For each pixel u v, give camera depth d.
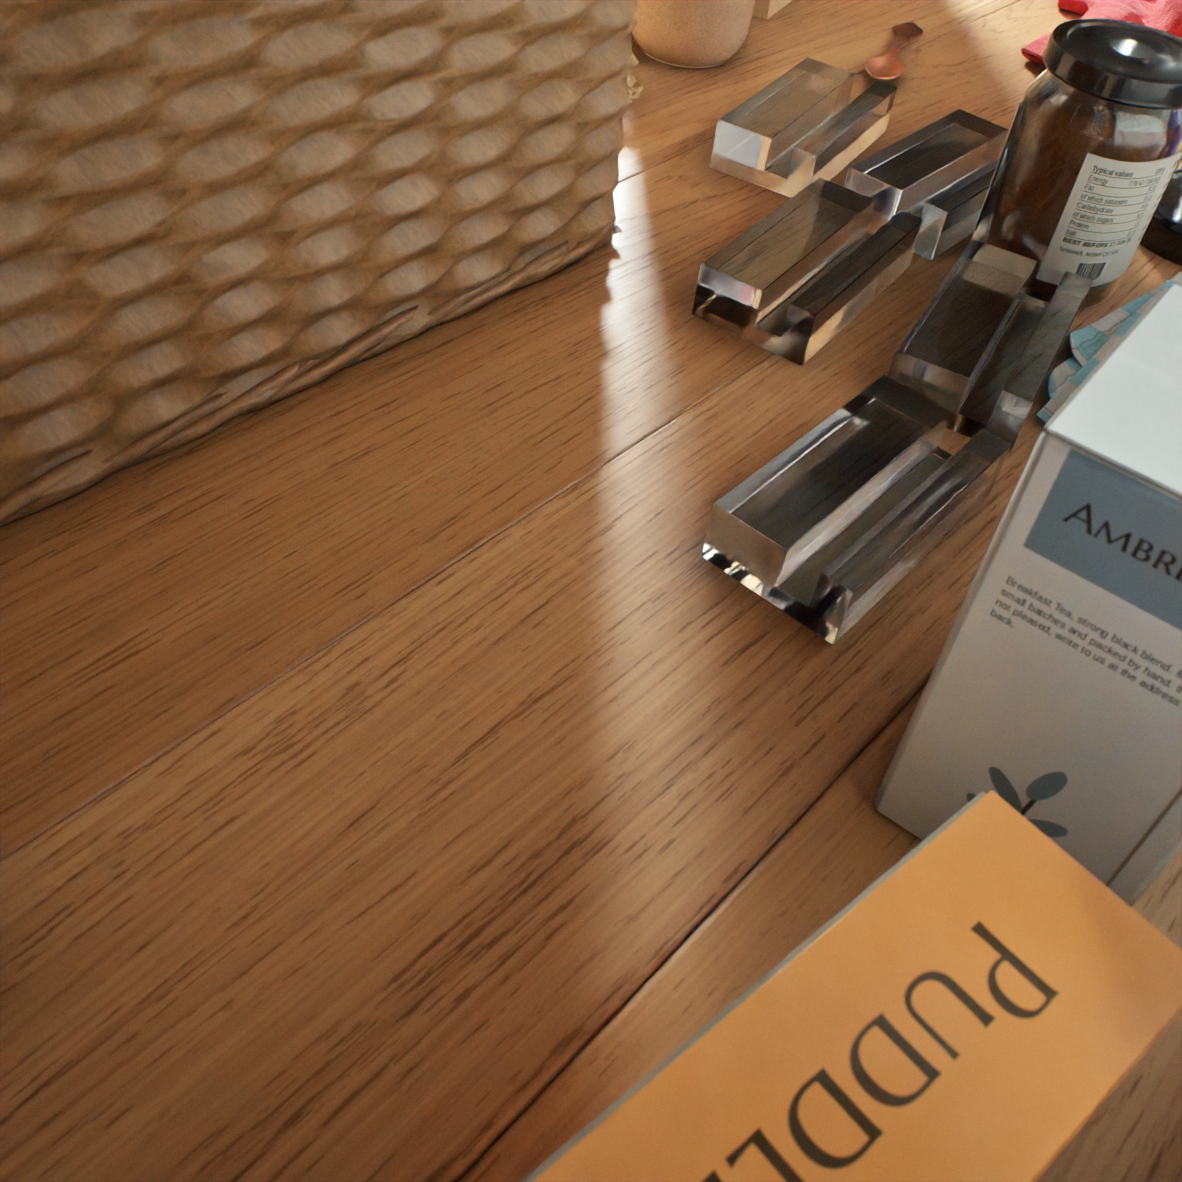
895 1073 0.174
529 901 0.284
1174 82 0.431
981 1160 0.167
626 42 0.443
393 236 0.408
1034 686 0.252
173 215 0.336
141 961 0.265
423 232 0.413
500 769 0.310
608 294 0.476
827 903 0.292
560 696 0.329
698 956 0.279
